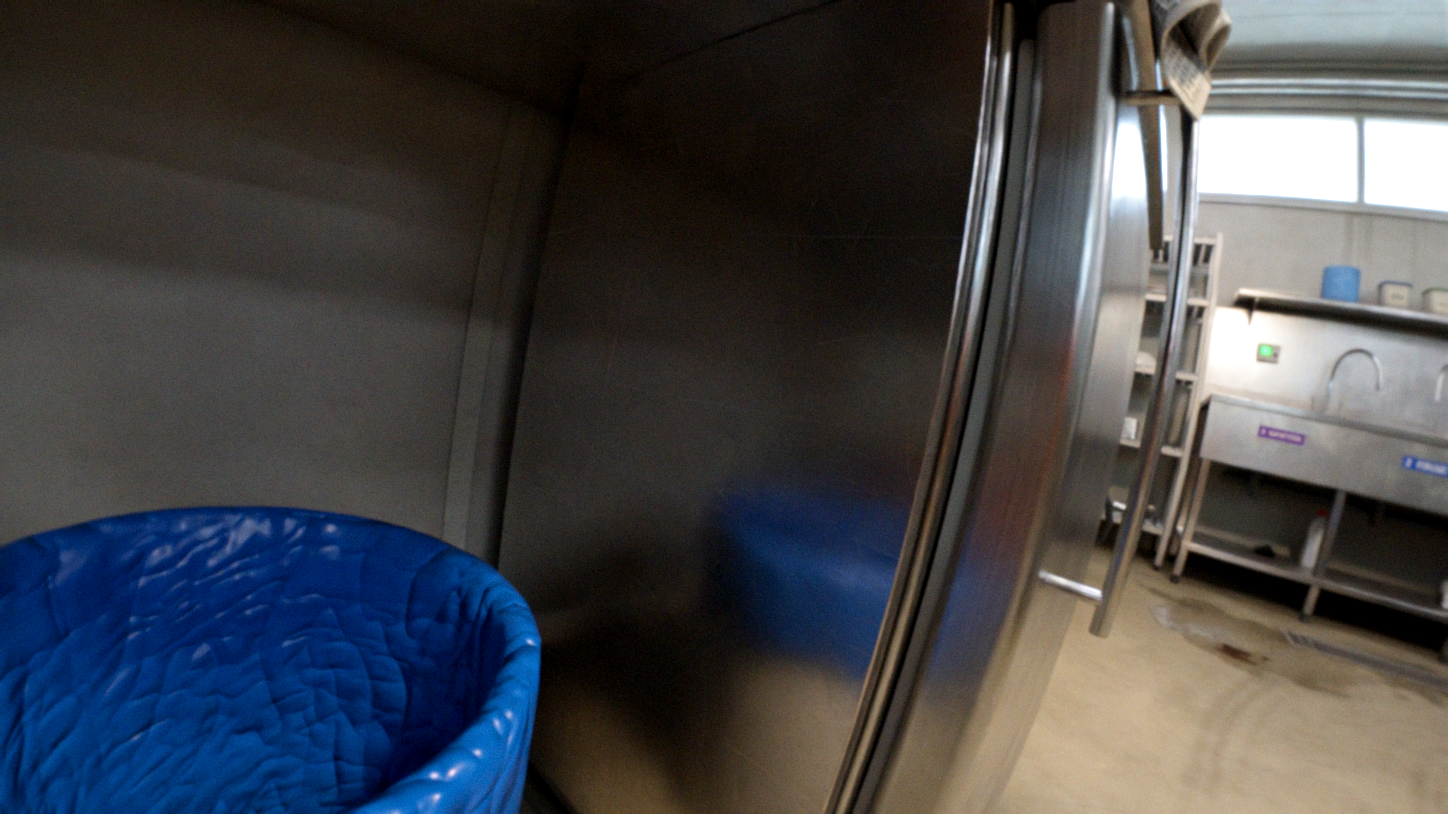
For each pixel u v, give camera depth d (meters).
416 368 0.594
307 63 0.440
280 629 0.340
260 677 0.331
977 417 0.294
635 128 0.498
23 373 0.317
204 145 0.394
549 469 0.561
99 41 0.305
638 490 0.453
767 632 0.348
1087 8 0.239
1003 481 0.270
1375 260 1.818
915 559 0.302
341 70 0.465
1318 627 1.562
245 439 0.473
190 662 0.293
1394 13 1.396
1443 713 0.857
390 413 0.581
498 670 0.264
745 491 0.371
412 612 0.355
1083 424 0.270
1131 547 0.251
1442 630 1.477
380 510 0.590
